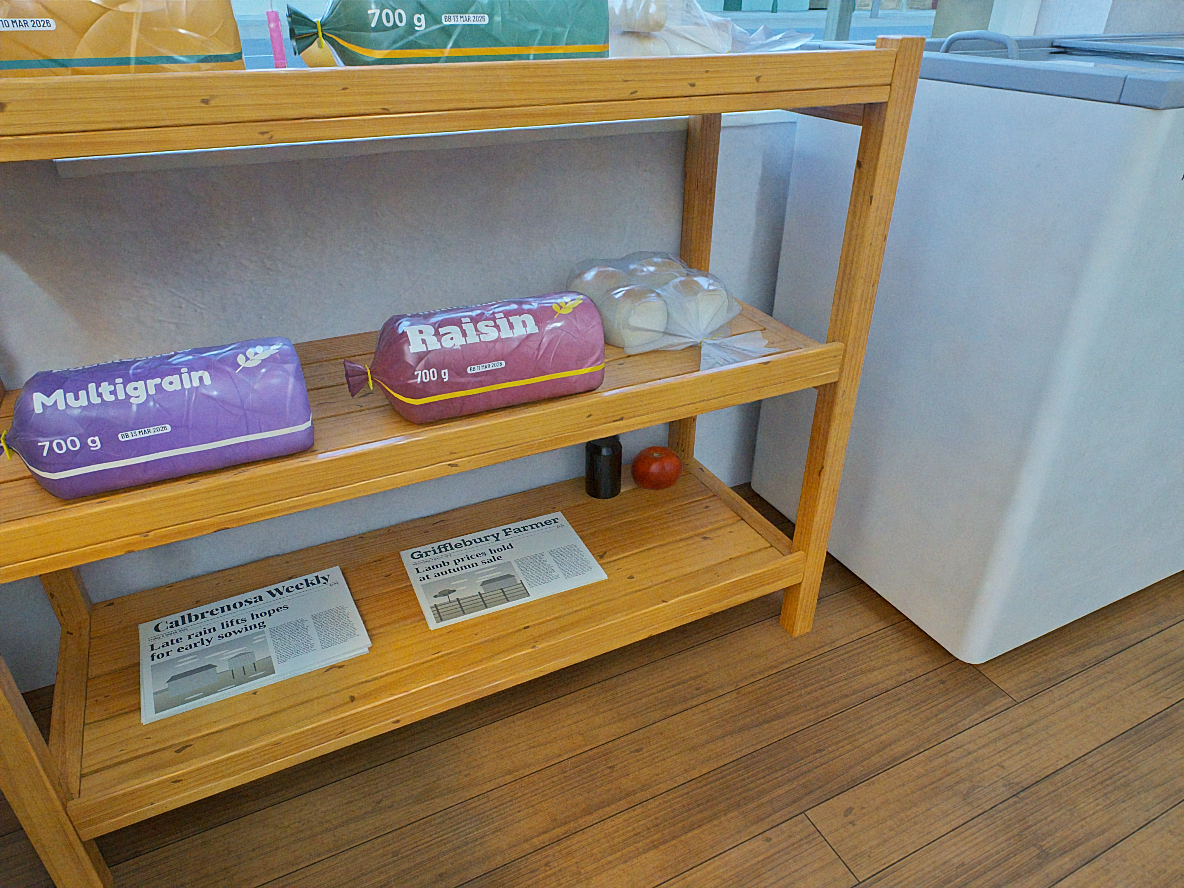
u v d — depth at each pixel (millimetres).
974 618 1205
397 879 983
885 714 1210
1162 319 1018
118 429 780
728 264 1480
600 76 760
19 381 1044
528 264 1297
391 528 1376
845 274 1051
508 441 904
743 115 1341
